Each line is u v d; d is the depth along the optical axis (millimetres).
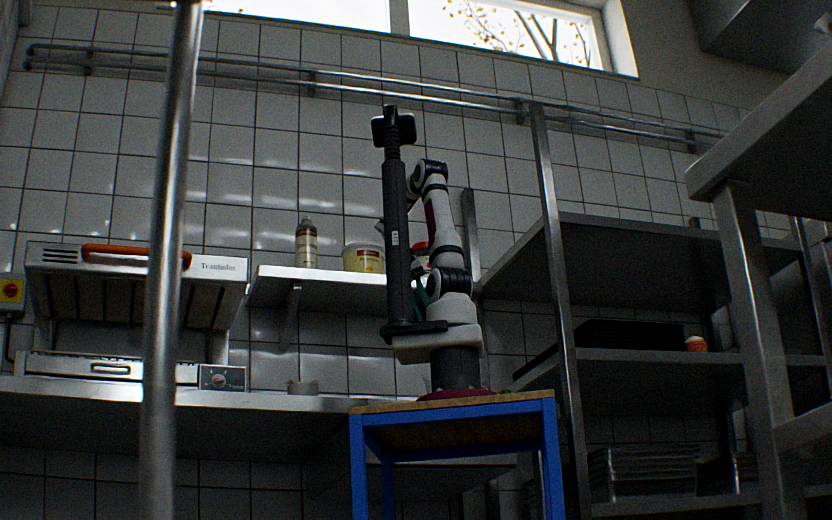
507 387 2649
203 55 3052
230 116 2990
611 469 2265
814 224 2868
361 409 1628
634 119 3509
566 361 2311
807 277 2730
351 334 2822
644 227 2572
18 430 2156
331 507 2585
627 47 3787
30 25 2880
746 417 3150
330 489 2318
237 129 2979
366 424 1617
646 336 2459
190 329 2538
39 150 2719
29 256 2069
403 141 2054
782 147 1010
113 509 2377
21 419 2046
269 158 2974
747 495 2331
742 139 1020
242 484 2530
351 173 3049
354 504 1562
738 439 3133
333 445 2228
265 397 2006
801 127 966
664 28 3877
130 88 2911
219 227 2821
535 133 2586
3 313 2460
